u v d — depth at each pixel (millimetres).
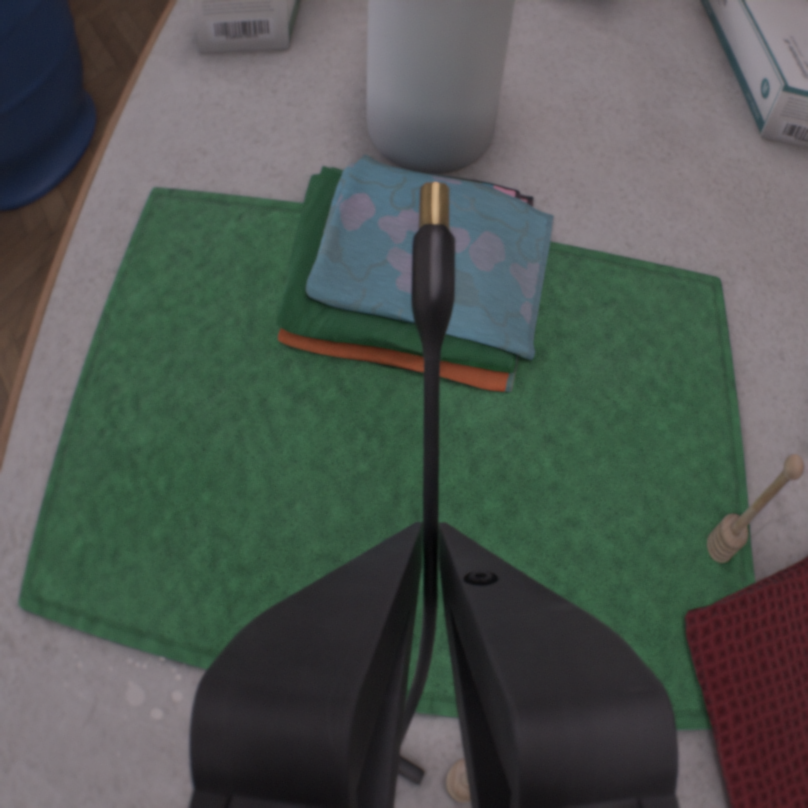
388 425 426
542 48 655
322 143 534
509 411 449
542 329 485
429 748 345
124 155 489
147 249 447
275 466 396
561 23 685
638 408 471
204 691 63
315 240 461
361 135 547
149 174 485
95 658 316
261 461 395
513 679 75
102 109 1631
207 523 369
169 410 395
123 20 1837
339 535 386
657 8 747
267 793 61
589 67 655
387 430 424
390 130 512
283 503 387
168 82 539
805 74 633
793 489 472
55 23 1250
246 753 61
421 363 445
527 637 87
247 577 361
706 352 507
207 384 410
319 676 71
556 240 533
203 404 403
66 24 1313
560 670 78
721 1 724
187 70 550
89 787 281
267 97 549
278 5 547
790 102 629
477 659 91
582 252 527
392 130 511
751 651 385
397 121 502
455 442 431
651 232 560
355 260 459
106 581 335
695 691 385
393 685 110
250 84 554
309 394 423
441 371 445
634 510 435
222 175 498
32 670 299
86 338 407
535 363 470
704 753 372
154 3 1901
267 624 81
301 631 81
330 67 582
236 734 61
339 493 398
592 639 86
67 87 1379
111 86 1681
